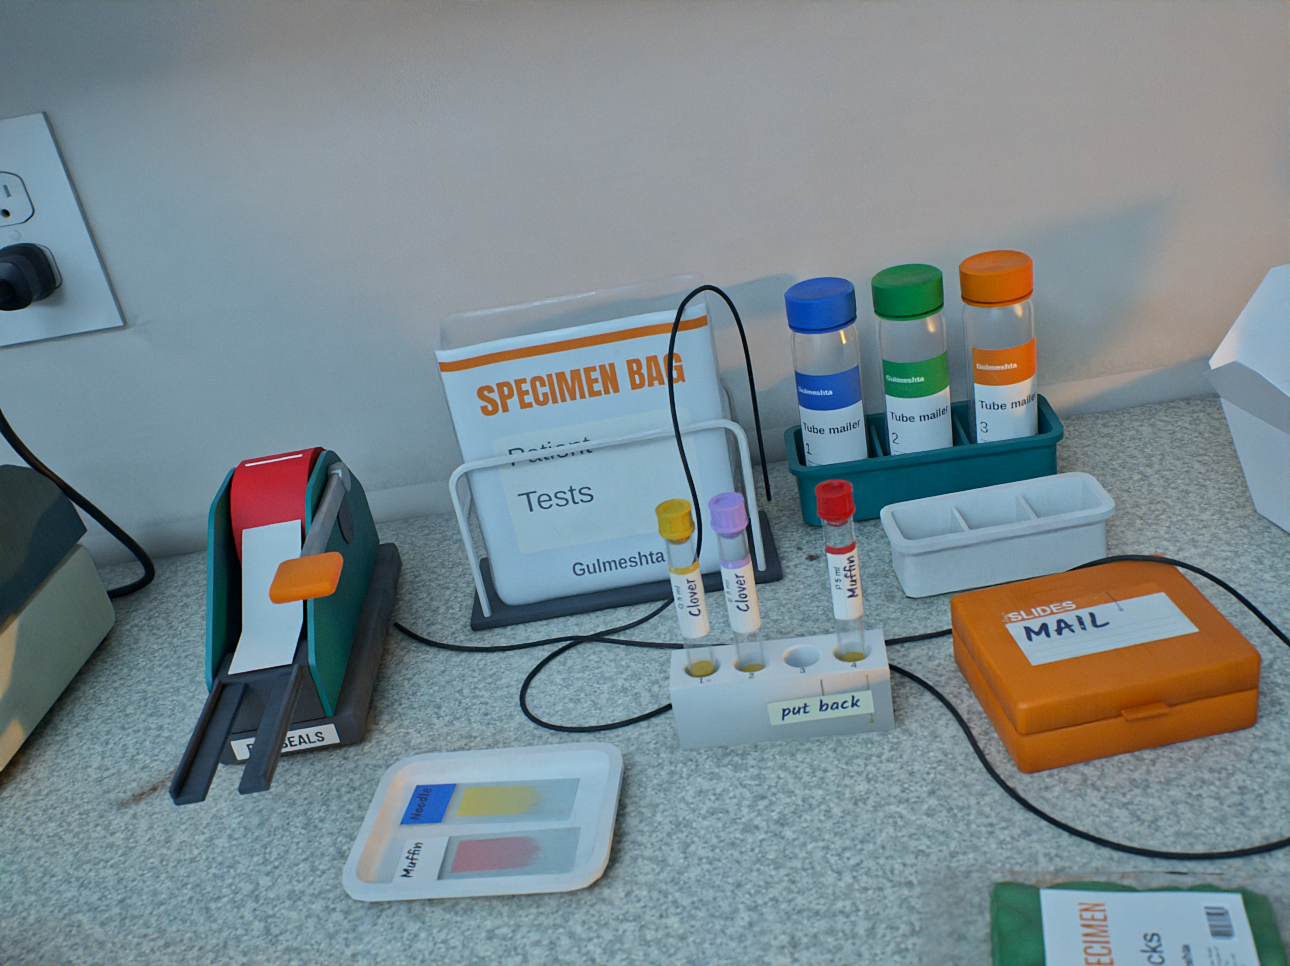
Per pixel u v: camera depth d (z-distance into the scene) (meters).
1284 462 0.602
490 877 0.511
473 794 0.554
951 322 0.762
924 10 0.680
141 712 0.668
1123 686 0.497
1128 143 0.713
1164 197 0.727
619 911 0.486
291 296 0.754
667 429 0.636
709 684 0.547
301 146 0.713
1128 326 0.764
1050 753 0.508
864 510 0.707
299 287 0.751
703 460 0.648
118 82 0.697
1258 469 0.629
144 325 0.762
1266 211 0.731
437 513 0.822
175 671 0.699
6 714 0.637
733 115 0.706
